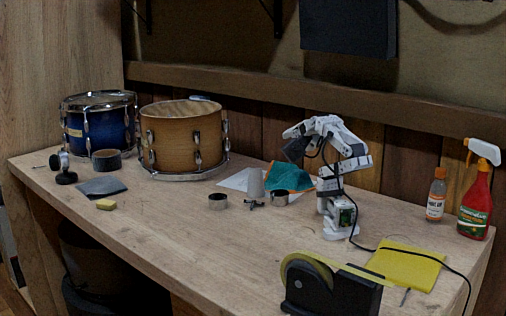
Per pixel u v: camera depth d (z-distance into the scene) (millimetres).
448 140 1029
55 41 1570
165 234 996
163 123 1252
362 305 626
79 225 1105
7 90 1465
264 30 1343
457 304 799
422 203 1120
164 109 1463
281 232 1003
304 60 1272
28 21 1460
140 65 1749
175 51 1655
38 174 1357
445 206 1074
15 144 1537
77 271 1512
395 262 854
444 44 975
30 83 1533
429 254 848
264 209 1119
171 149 1274
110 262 1474
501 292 994
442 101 1010
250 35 1386
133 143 1552
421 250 864
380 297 639
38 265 1701
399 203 1132
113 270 1486
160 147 1280
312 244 949
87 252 1452
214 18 1474
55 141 1670
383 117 1092
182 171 1296
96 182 1274
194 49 1580
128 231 1007
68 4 1569
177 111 1484
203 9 1499
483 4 874
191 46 1587
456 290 750
